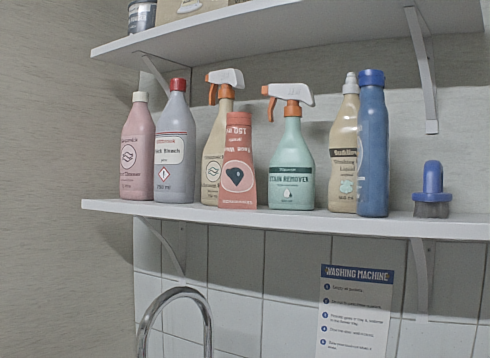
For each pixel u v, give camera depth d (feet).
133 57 3.043
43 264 2.882
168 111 2.880
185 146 2.828
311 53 2.778
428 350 2.245
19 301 2.674
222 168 2.420
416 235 1.680
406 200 2.402
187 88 3.364
